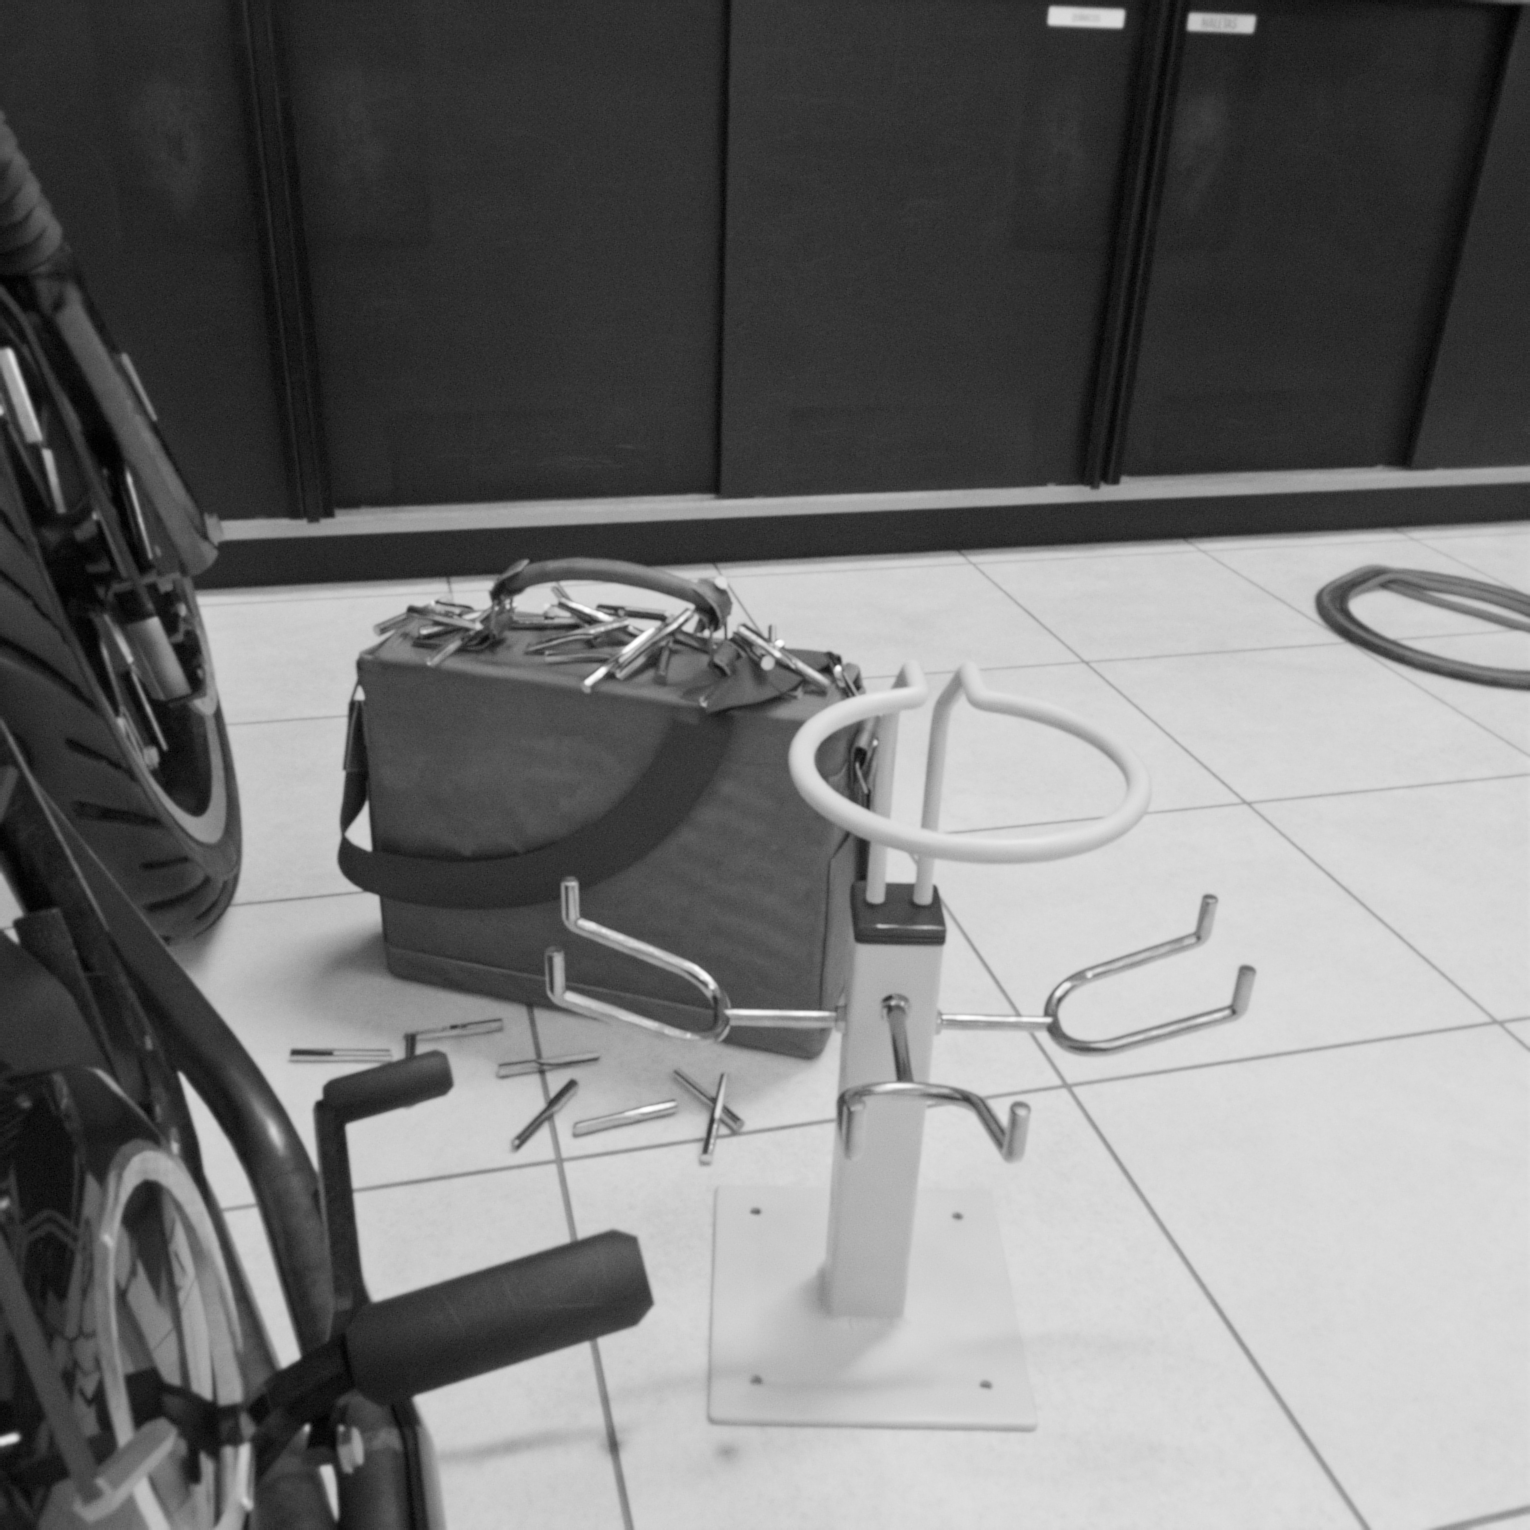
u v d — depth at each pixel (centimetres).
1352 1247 102.1
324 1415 52.7
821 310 209.0
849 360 213.4
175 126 178.9
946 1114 113.3
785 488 219.9
